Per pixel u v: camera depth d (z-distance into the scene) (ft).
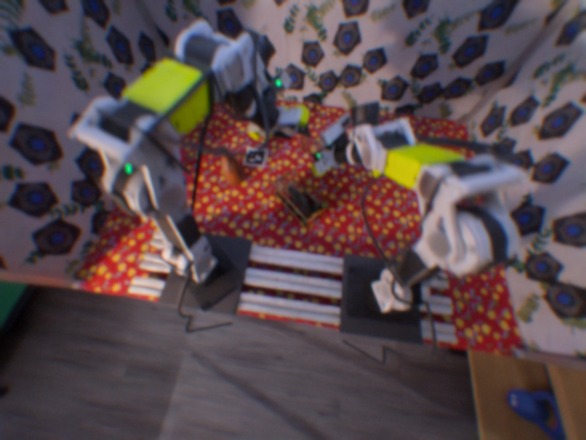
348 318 1.698
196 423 3.714
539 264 1.744
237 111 1.228
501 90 2.353
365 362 4.142
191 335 4.264
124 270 1.960
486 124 2.495
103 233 2.102
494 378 3.533
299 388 3.950
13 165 1.423
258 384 3.961
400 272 1.209
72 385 3.893
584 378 2.402
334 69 2.488
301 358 4.145
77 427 3.658
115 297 4.523
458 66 2.282
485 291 1.955
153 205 0.895
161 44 2.457
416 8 1.917
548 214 1.730
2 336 3.655
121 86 2.107
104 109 0.734
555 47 1.855
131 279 1.929
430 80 2.449
